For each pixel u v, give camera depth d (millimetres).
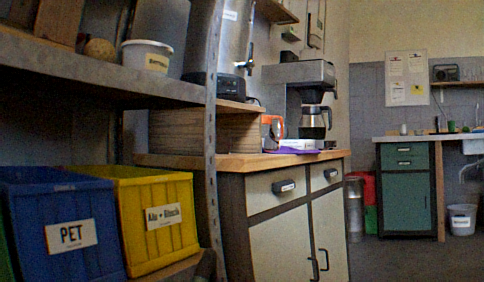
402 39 3491
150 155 773
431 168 2726
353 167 3379
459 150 3320
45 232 235
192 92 613
